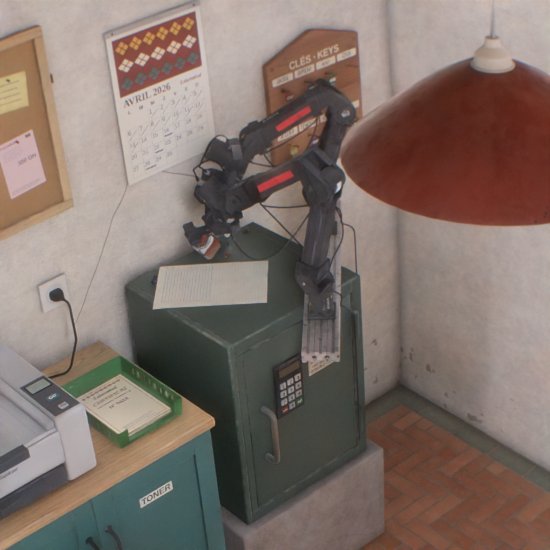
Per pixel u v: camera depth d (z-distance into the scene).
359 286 3.226
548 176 1.028
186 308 3.178
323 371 3.295
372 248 3.933
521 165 1.030
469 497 3.868
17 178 2.957
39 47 2.809
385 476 3.997
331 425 3.425
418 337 4.153
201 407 3.283
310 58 3.356
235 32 3.180
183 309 3.176
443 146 1.056
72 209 3.125
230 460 3.293
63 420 2.800
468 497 3.871
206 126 3.262
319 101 3.082
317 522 3.539
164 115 3.156
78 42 2.894
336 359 2.914
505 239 3.572
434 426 4.162
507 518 3.772
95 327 3.358
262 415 3.219
